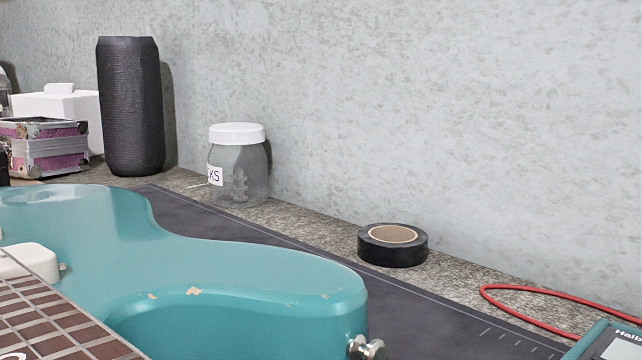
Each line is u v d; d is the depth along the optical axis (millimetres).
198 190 637
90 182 665
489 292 389
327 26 514
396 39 461
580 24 355
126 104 658
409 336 324
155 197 596
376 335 325
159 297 216
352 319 206
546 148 386
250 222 520
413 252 427
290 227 517
